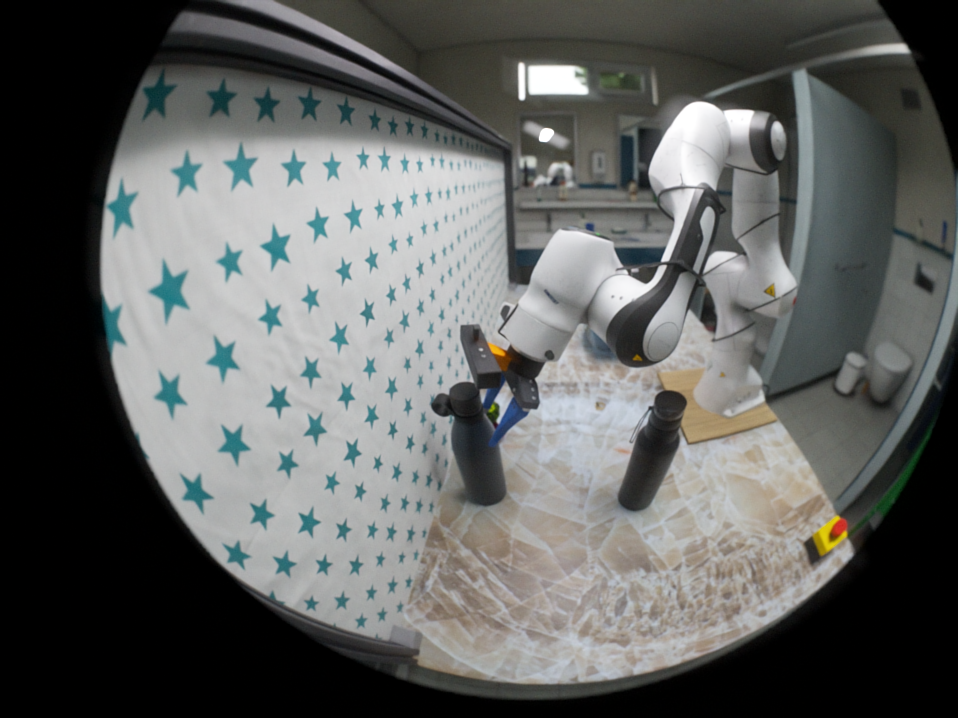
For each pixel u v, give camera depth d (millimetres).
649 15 1533
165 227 71
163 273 71
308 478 169
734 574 212
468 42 2100
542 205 2440
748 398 610
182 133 72
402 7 1335
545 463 555
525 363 395
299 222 208
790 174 2335
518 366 397
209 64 72
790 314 1166
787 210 2466
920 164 582
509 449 596
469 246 796
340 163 260
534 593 267
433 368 518
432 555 326
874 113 967
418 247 474
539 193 2452
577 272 366
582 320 415
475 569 310
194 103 74
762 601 119
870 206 1001
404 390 397
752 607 118
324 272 245
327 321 246
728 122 380
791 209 2396
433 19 1595
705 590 206
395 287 394
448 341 611
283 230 188
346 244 282
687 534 336
